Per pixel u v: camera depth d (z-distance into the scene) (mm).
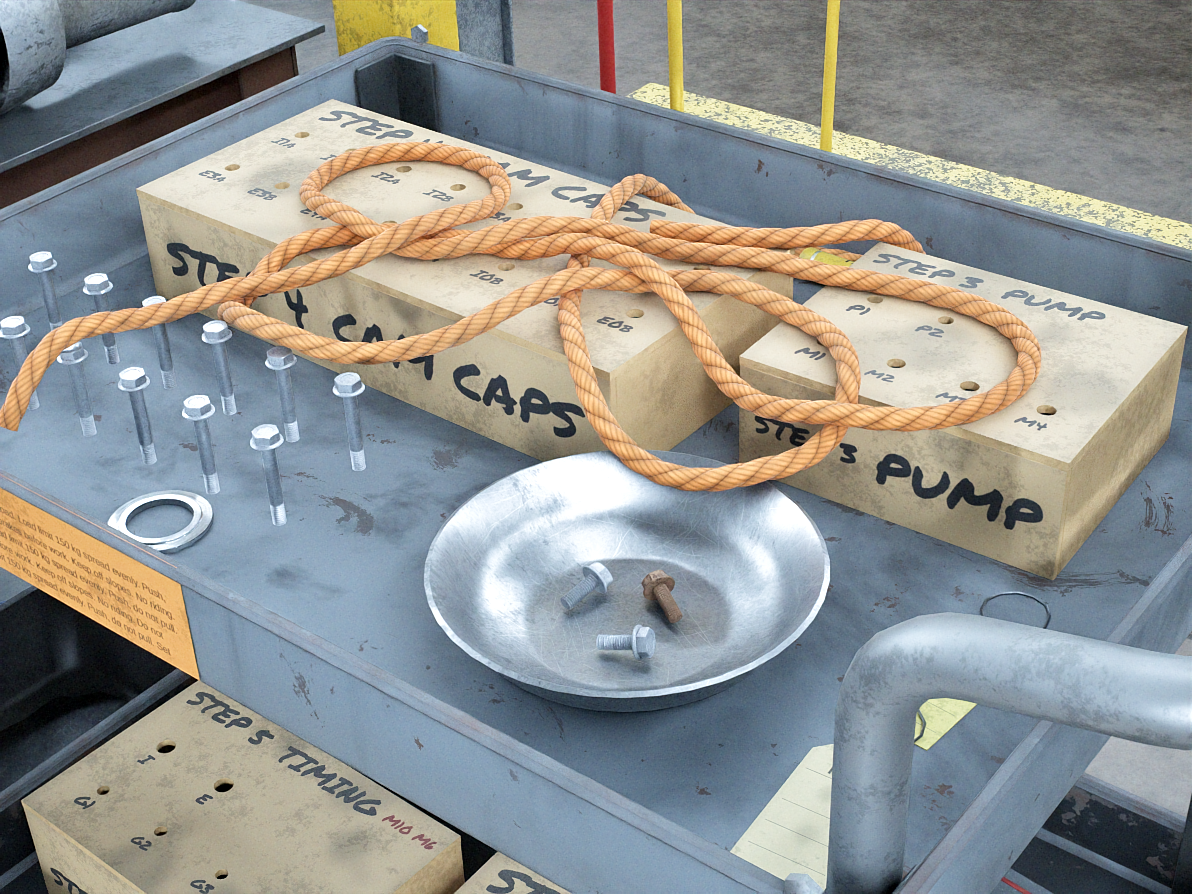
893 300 812
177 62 1238
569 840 589
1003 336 782
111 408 868
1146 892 1036
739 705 677
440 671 699
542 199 901
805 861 611
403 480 809
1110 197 2926
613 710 646
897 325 793
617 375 766
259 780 1003
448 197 906
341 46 1215
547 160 1074
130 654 1643
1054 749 601
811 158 953
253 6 1325
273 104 1049
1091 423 723
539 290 789
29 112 1174
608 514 748
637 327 792
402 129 978
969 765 647
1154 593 636
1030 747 574
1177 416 830
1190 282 848
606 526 746
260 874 945
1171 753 1865
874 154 3092
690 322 784
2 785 1567
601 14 1592
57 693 1665
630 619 705
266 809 984
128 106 1177
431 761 620
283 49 1266
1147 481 788
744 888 541
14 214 928
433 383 842
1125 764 1854
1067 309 800
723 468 725
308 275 825
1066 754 614
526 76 1054
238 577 754
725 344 829
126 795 997
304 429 846
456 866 970
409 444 833
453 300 818
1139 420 766
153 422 856
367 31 1192
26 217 935
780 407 739
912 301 810
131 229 994
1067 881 1045
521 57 3518
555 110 1052
